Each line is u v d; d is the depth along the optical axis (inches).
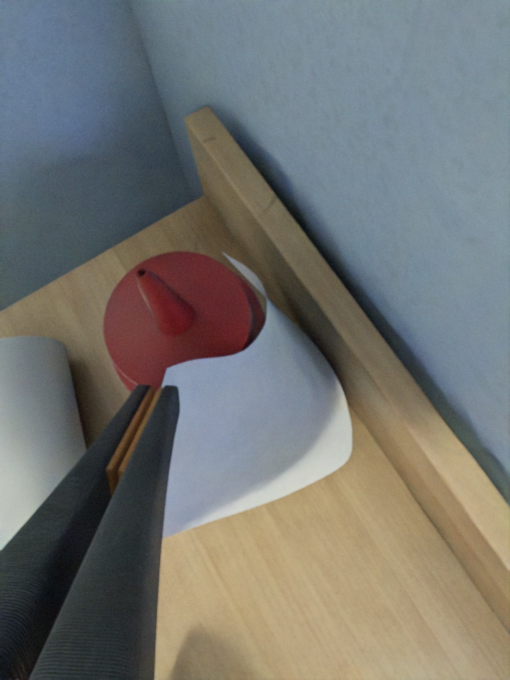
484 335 6.52
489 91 4.21
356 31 5.38
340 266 10.12
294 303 10.80
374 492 10.96
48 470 9.41
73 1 12.69
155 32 12.91
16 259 20.34
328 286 9.13
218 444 5.86
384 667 9.95
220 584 10.59
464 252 5.88
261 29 7.38
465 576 10.35
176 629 10.38
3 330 12.68
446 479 8.01
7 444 9.32
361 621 10.22
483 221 5.24
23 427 9.50
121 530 2.45
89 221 20.90
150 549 2.44
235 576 10.62
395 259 7.65
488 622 10.07
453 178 5.29
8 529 8.85
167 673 10.15
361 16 5.16
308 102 7.34
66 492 2.73
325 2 5.59
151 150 19.26
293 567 10.60
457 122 4.77
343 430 10.25
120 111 16.71
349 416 10.82
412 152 5.70
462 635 10.03
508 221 4.90
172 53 12.57
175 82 13.98
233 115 10.91
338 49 5.88
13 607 2.01
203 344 4.96
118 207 21.19
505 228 4.99
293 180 9.78
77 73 14.55
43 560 2.26
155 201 22.34
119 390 12.01
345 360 9.51
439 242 6.25
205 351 4.94
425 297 7.45
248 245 11.84
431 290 7.16
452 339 7.42
